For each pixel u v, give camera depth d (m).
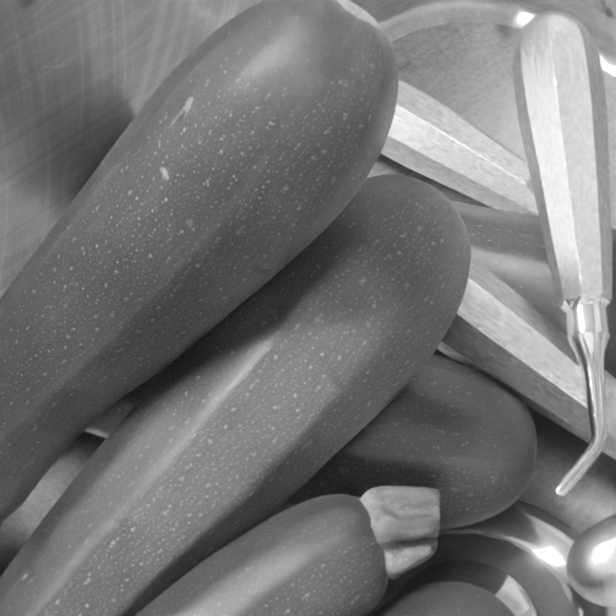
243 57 0.338
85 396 0.384
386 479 0.413
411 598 0.380
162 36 0.510
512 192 0.513
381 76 0.342
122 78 0.506
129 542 0.375
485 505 0.418
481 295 0.429
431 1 0.598
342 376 0.376
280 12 0.340
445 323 0.392
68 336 0.371
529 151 0.446
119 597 0.377
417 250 0.382
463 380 0.422
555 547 0.437
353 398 0.380
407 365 0.386
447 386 0.419
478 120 0.559
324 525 0.371
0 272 0.509
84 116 0.502
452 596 0.378
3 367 0.384
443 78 0.575
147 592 0.379
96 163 0.517
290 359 0.374
